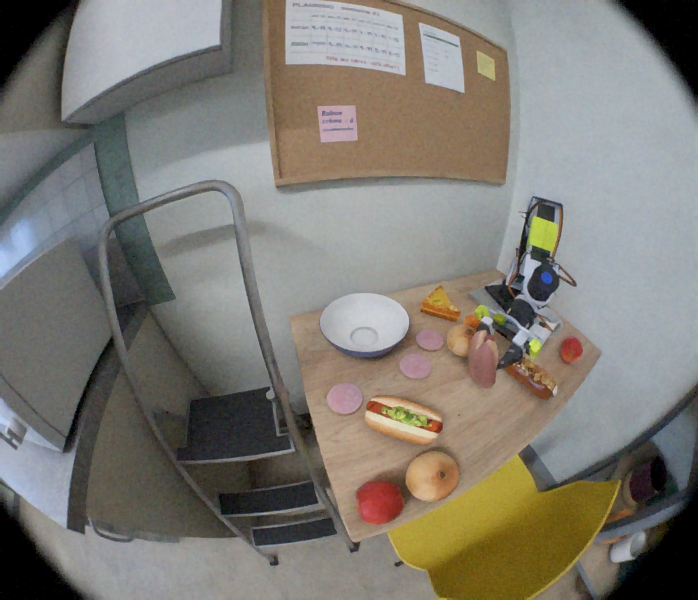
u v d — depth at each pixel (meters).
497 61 0.360
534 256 0.381
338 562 0.469
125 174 0.316
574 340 0.396
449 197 0.632
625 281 0.325
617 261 0.346
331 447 0.353
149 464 0.290
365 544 0.540
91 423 0.187
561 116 0.355
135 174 0.330
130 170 0.317
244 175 0.440
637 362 0.273
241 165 0.425
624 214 0.284
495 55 0.346
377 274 0.711
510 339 0.375
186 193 0.336
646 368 0.233
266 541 0.432
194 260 0.503
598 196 0.357
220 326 0.633
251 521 0.569
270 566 0.426
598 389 0.420
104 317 0.326
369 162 0.498
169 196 0.325
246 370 0.766
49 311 0.162
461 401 0.406
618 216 0.307
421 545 0.305
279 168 0.446
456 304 0.681
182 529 0.245
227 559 0.412
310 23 0.250
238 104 0.342
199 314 0.587
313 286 0.662
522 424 0.327
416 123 0.464
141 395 0.336
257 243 0.540
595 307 0.450
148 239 0.423
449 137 0.505
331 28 0.269
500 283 0.745
